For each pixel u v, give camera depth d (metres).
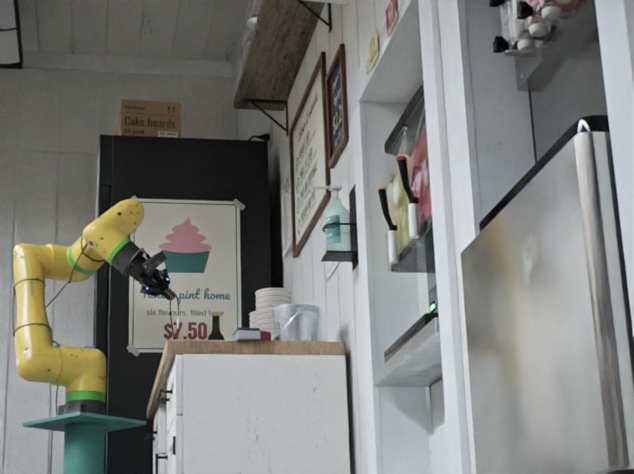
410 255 3.021
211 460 3.347
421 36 2.782
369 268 3.273
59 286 5.996
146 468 4.428
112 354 4.533
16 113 6.229
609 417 1.651
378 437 3.136
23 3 5.859
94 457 4.089
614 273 1.706
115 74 6.389
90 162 6.218
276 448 3.388
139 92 6.381
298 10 4.082
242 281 4.705
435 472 3.091
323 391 3.460
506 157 2.431
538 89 2.419
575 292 1.765
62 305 5.970
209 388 3.406
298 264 4.434
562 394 1.804
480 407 2.176
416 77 3.285
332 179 3.853
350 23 3.640
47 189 6.136
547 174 1.884
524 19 2.214
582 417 1.730
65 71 6.345
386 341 3.220
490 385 2.125
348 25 3.668
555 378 1.832
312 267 4.160
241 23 6.117
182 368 3.413
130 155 4.783
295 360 3.473
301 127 4.419
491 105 2.461
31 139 6.201
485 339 2.157
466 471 2.410
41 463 5.726
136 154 4.788
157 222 4.717
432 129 2.674
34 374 4.082
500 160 2.426
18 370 4.094
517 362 1.995
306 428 3.419
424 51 2.754
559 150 1.908
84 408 4.130
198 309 4.641
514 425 2.002
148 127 4.954
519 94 2.479
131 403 4.490
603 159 1.758
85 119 6.284
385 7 3.209
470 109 2.449
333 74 3.858
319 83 4.091
